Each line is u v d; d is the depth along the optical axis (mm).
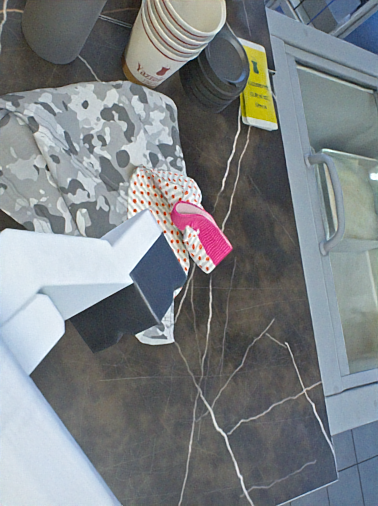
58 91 421
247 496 458
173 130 501
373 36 2736
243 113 573
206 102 527
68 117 418
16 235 57
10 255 55
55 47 420
